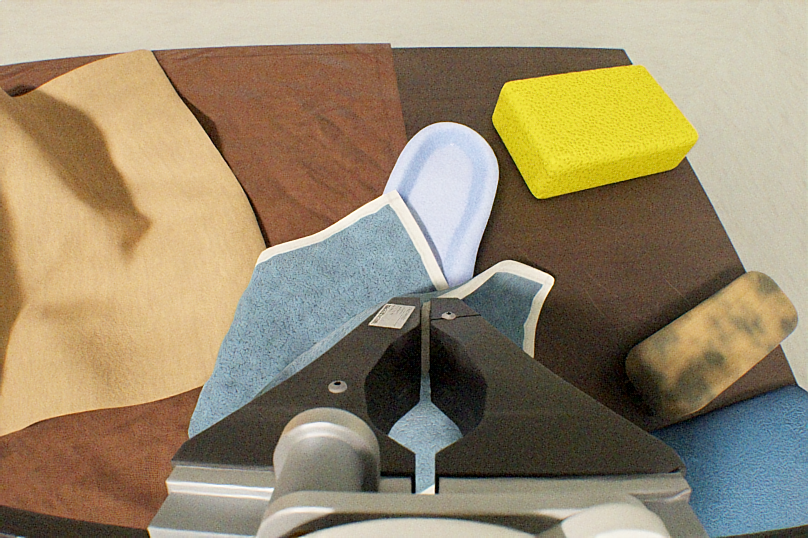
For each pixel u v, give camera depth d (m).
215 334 0.204
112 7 0.281
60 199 0.203
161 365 0.200
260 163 0.265
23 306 0.199
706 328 0.201
